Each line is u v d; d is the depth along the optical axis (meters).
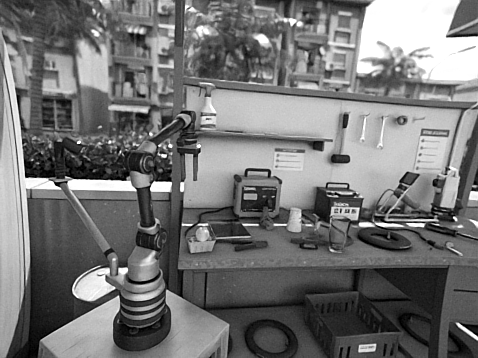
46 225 1.550
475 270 1.316
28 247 1.452
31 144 2.136
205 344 0.827
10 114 1.288
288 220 1.400
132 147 2.013
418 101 1.729
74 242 1.594
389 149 1.792
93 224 0.922
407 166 1.839
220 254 1.081
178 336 0.851
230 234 1.258
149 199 0.785
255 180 1.473
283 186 1.717
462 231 1.580
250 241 1.178
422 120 1.791
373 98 1.674
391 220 1.633
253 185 1.474
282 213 1.660
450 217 1.749
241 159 1.636
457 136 1.836
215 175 1.628
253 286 1.853
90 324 0.879
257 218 1.535
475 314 1.359
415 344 1.629
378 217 1.697
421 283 1.425
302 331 1.634
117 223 1.615
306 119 1.656
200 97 1.526
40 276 1.600
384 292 2.051
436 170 1.881
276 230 1.376
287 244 1.219
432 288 1.368
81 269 1.632
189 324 0.904
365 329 1.685
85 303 1.234
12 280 1.367
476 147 1.844
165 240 0.844
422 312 1.914
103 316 0.915
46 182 1.640
